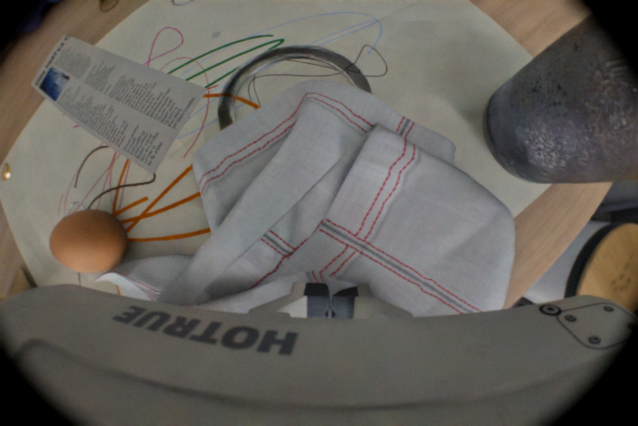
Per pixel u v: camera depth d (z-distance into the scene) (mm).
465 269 131
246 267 142
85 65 179
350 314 113
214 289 146
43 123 185
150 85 170
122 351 53
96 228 137
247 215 134
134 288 171
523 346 54
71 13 186
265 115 155
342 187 140
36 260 187
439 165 135
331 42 158
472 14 147
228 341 64
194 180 167
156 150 169
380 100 148
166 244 170
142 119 171
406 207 139
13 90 195
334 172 141
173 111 168
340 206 141
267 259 142
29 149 188
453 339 63
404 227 141
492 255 125
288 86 161
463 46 149
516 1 142
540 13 140
